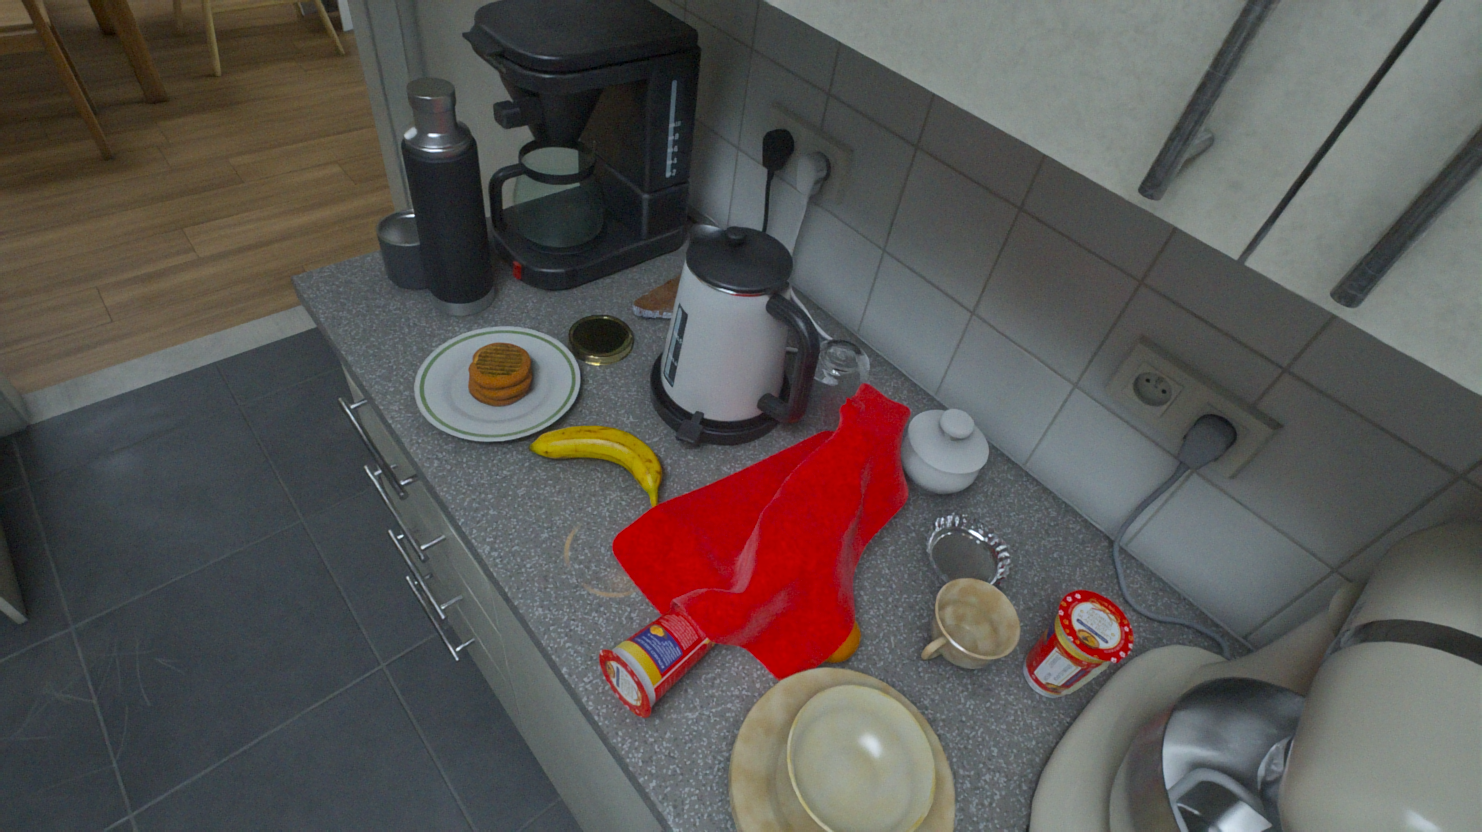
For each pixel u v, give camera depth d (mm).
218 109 2925
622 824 935
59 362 1961
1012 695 738
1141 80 371
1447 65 288
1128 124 385
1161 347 755
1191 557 827
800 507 732
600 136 1074
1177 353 745
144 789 1333
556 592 744
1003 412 945
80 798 1310
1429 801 372
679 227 1140
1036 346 868
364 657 1552
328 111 3032
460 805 1391
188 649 1510
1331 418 664
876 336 1063
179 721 1417
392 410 871
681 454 890
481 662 1352
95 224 2356
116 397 1910
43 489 1705
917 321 992
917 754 621
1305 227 345
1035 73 410
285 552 1686
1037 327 856
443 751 1451
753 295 782
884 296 1019
